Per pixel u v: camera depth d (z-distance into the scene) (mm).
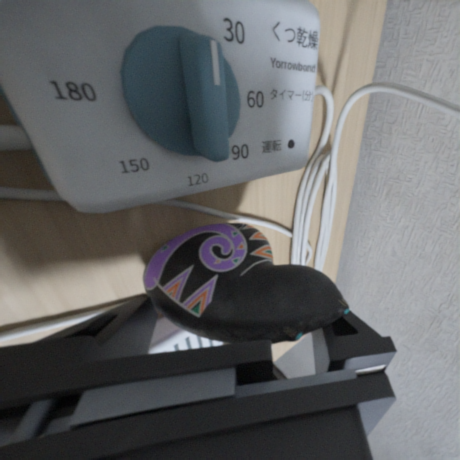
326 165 207
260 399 76
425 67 222
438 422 352
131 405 73
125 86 75
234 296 118
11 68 65
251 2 93
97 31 70
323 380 90
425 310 305
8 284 111
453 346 296
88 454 63
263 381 95
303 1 110
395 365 370
